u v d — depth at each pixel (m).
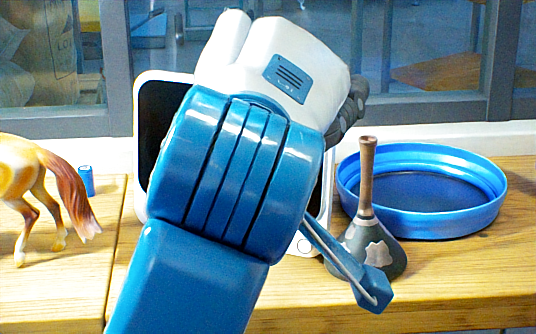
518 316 0.771
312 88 0.591
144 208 0.446
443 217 0.826
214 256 0.440
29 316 0.736
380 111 1.038
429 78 3.020
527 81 2.976
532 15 5.680
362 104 0.698
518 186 0.956
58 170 0.779
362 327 0.763
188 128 0.427
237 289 0.440
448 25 5.481
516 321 0.773
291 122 0.455
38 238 0.863
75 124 1.016
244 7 5.996
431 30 5.378
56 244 0.833
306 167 0.431
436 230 0.837
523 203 0.918
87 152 0.992
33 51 3.520
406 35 5.281
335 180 0.910
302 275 0.791
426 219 0.826
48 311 0.743
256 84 0.551
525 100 1.047
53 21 3.537
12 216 0.907
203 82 0.552
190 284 0.440
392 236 0.795
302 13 5.818
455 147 0.971
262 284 0.446
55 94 3.621
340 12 5.828
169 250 0.438
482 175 0.945
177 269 0.438
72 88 3.710
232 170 0.425
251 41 0.600
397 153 0.990
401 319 0.762
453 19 5.615
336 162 1.021
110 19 0.964
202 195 0.428
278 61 0.587
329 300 0.752
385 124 1.046
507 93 1.038
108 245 0.847
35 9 3.470
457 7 5.908
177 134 0.425
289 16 5.749
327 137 0.607
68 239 0.860
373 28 5.441
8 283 0.785
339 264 0.499
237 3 6.108
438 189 0.940
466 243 0.841
